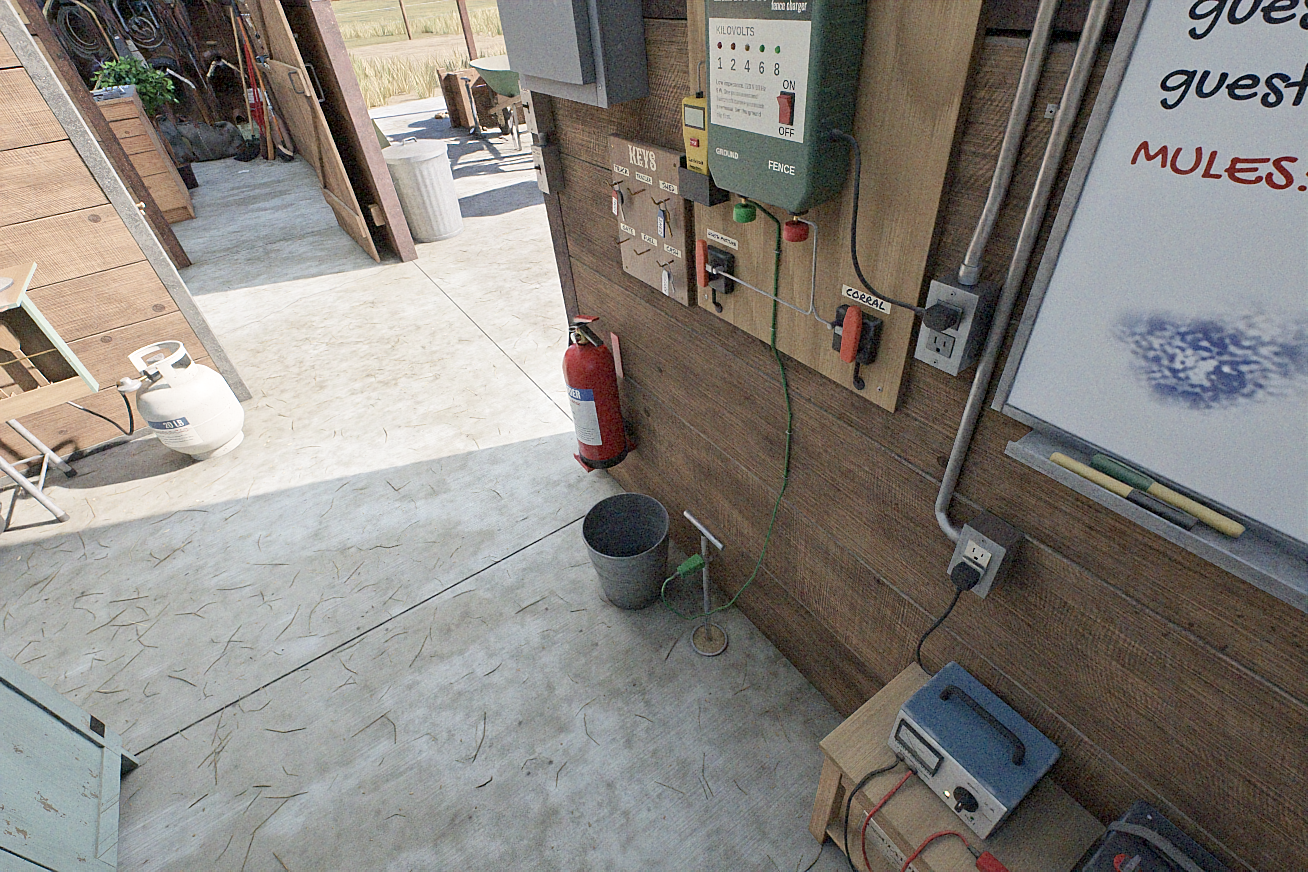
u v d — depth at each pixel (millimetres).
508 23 1175
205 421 2390
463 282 3713
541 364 2885
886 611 1148
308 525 2158
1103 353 625
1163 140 515
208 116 7215
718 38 777
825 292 909
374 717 1578
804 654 1510
